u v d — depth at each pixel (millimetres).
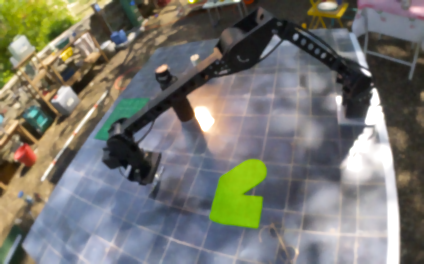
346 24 2400
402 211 880
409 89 1401
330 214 474
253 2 3897
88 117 2874
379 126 583
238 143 755
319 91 786
